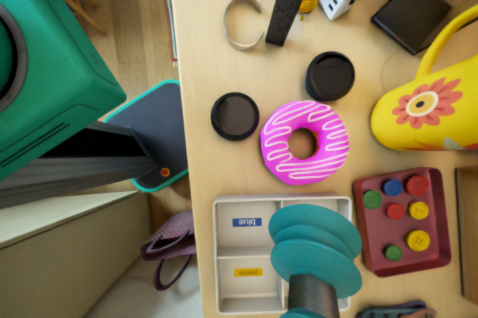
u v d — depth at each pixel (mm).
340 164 163
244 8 187
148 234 1033
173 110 778
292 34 189
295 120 160
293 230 50
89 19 898
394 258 197
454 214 203
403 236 200
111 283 716
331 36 190
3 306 394
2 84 182
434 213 197
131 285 738
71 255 559
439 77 133
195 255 926
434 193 193
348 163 198
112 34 1007
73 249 567
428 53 150
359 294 207
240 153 196
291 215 55
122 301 656
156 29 1008
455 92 118
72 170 400
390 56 191
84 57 207
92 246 640
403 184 196
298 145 196
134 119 779
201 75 191
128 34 1008
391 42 191
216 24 188
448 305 209
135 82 1024
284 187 199
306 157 197
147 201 1052
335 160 162
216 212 188
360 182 187
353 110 195
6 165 241
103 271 681
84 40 232
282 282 182
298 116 159
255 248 195
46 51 188
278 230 59
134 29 1007
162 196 1066
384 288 207
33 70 190
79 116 234
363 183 183
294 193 194
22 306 427
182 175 801
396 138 169
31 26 187
